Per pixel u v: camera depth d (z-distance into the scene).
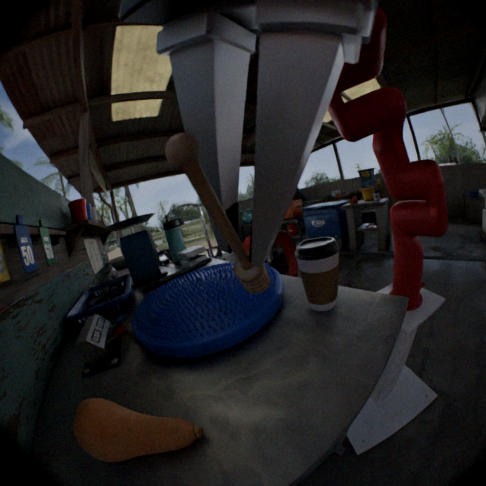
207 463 0.065
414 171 0.276
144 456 0.059
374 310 0.213
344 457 0.304
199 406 0.130
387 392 0.487
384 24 0.067
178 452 0.073
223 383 0.161
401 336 0.399
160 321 0.244
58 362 0.155
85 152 0.962
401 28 0.518
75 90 0.680
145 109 1.540
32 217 0.216
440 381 0.394
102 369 0.168
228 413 0.120
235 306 0.251
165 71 1.105
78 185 2.294
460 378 0.314
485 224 1.135
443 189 0.243
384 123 0.239
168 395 0.143
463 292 0.807
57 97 0.577
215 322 0.224
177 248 0.765
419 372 0.529
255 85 1.765
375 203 2.080
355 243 2.538
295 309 0.279
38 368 0.094
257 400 0.133
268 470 0.058
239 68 0.051
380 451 0.256
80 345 0.168
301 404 0.118
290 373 0.160
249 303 0.254
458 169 2.007
